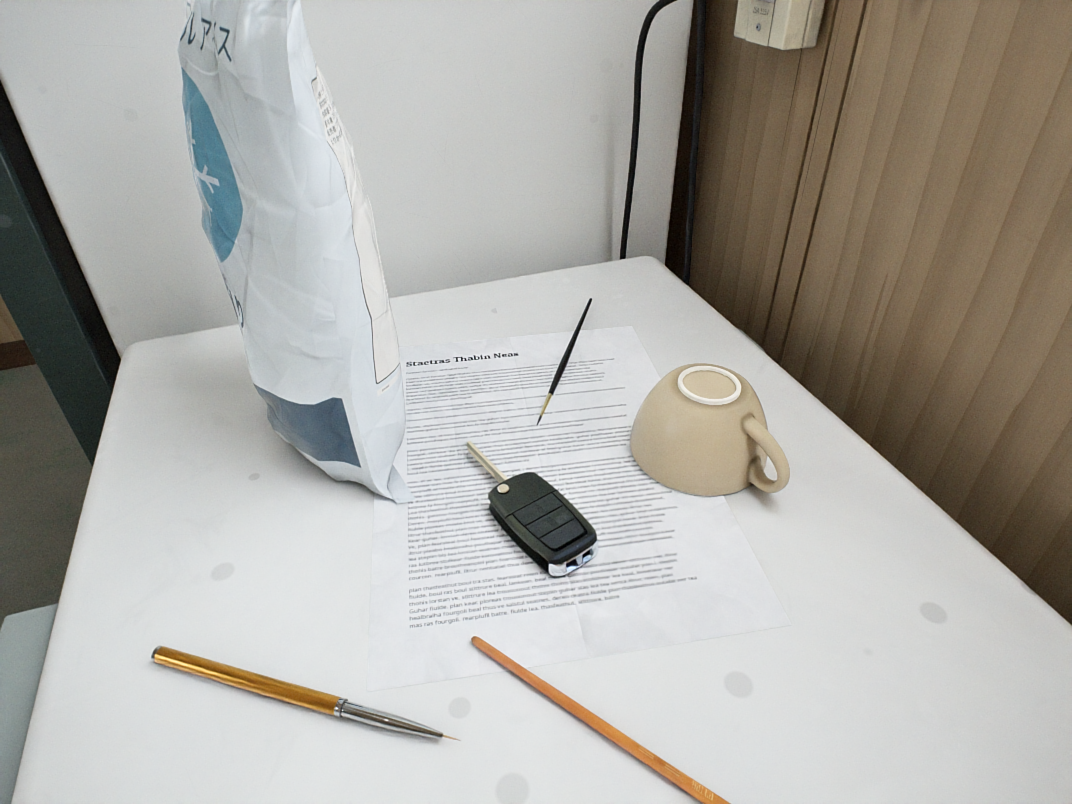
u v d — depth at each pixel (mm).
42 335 564
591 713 294
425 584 357
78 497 1593
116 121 497
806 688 308
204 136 311
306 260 314
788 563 367
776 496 408
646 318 581
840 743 287
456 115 581
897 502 403
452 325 573
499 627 335
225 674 307
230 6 264
